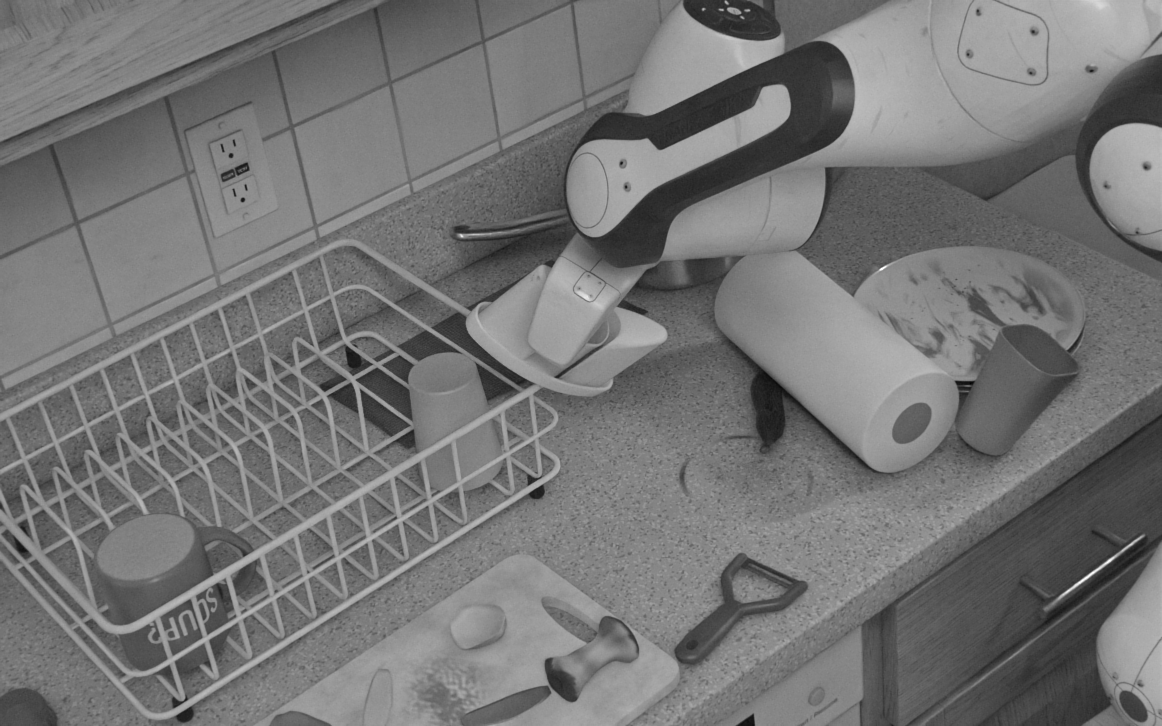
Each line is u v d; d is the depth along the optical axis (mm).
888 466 1530
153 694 1433
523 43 1820
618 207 1152
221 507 1608
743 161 1072
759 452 1585
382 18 1703
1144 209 863
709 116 1088
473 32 1776
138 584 1359
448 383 1506
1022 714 1739
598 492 1567
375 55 1716
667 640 1417
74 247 1603
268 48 1282
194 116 1622
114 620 1402
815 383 1538
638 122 1144
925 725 1623
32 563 1576
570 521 1541
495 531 1541
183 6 1205
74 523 1613
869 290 1709
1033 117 976
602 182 1157
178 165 1633
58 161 1560
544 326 1326
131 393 1679
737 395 1652
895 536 1481
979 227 1825
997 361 1496
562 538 1525
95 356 1641
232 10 1229
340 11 1306
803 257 1650
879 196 1891
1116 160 864
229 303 1705
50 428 1576
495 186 1848
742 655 1395
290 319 1699
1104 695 1829
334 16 1305
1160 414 1620
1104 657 1049
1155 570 1040
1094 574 1611
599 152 1162
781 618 1422
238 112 1643
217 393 1741
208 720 1404
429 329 1658
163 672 1412
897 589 1469
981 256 1734
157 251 1658
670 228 1157
